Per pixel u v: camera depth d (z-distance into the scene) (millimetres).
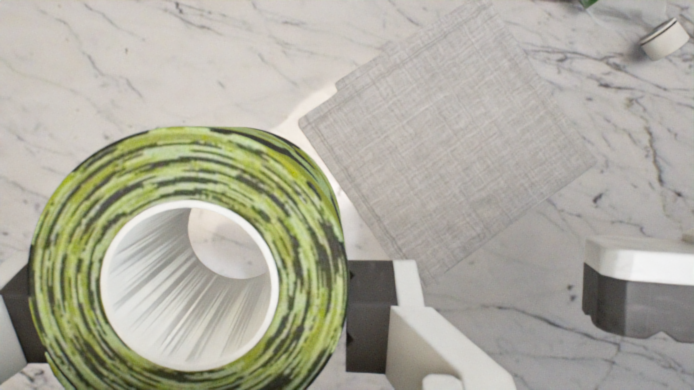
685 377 428
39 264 84
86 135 392
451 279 413
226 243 398
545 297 419
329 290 86
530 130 419
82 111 392
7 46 389
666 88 436
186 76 400
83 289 85
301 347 87
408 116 410
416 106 411
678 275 79
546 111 418
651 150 432
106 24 396
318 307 87
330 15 412
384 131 408
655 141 433
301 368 88
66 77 392
